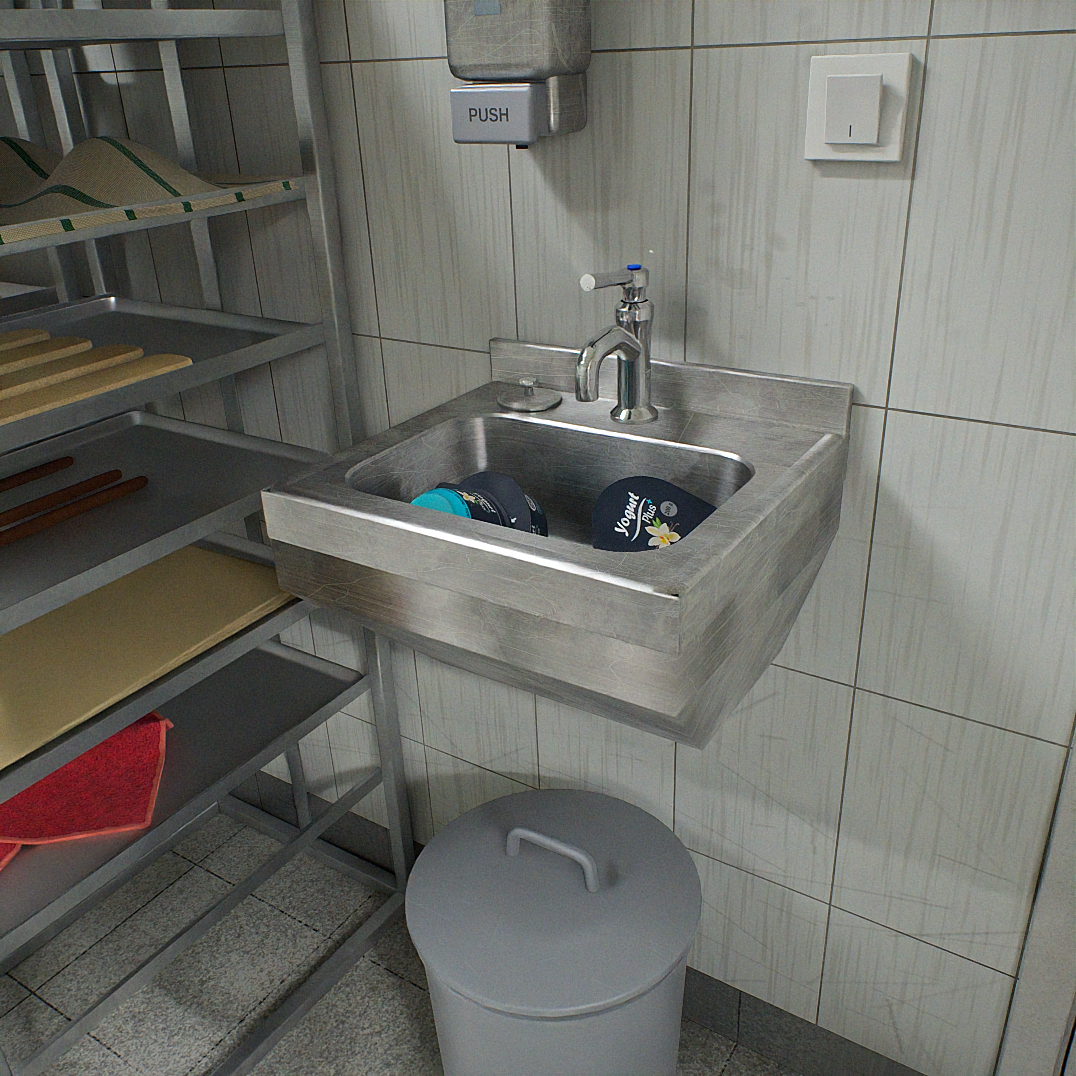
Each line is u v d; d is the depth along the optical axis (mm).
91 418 983
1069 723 940
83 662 1191
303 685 1447
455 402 1072
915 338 883
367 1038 1392
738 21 862
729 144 906
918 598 974
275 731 1350
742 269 944
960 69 787
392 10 1042
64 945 1562
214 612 1286
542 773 1368
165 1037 1407
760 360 969
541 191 1028
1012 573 915
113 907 1628
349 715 1560
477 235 1091
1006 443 875
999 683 962
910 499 941
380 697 1433
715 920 1294
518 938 993
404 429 1005
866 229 870
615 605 713
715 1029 1375
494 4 876
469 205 1082
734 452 914
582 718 1286
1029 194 794
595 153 980
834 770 1105
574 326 1068
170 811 1214
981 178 808
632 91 936
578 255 1033
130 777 1269
